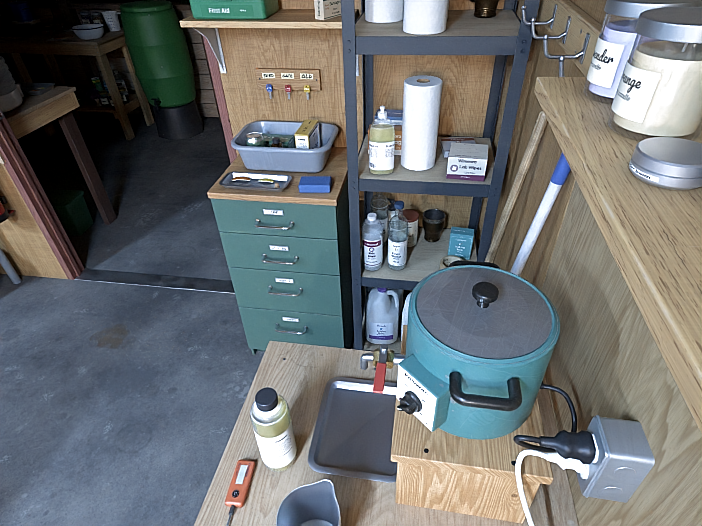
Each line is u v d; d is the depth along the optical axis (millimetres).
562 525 709
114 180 3652
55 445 1828
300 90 1755
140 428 1873
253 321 1980
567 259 848
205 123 4605
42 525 1593
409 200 1976
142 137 4350
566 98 491
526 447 598
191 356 2168
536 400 707
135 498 1651
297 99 1779
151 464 1749
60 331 2329
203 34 1581
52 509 1634
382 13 1360
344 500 746
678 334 222
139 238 2982
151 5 3681
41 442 1841
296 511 686
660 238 284
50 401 1994
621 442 527
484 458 635
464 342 565
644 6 414
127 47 3887
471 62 1598
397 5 1358
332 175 1668
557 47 1038
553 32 1003
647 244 280
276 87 1745
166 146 4167
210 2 1438
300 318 1920
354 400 894
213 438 1826
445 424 639
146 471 1728
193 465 1740
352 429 845
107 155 4039
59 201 2907
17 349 2241
